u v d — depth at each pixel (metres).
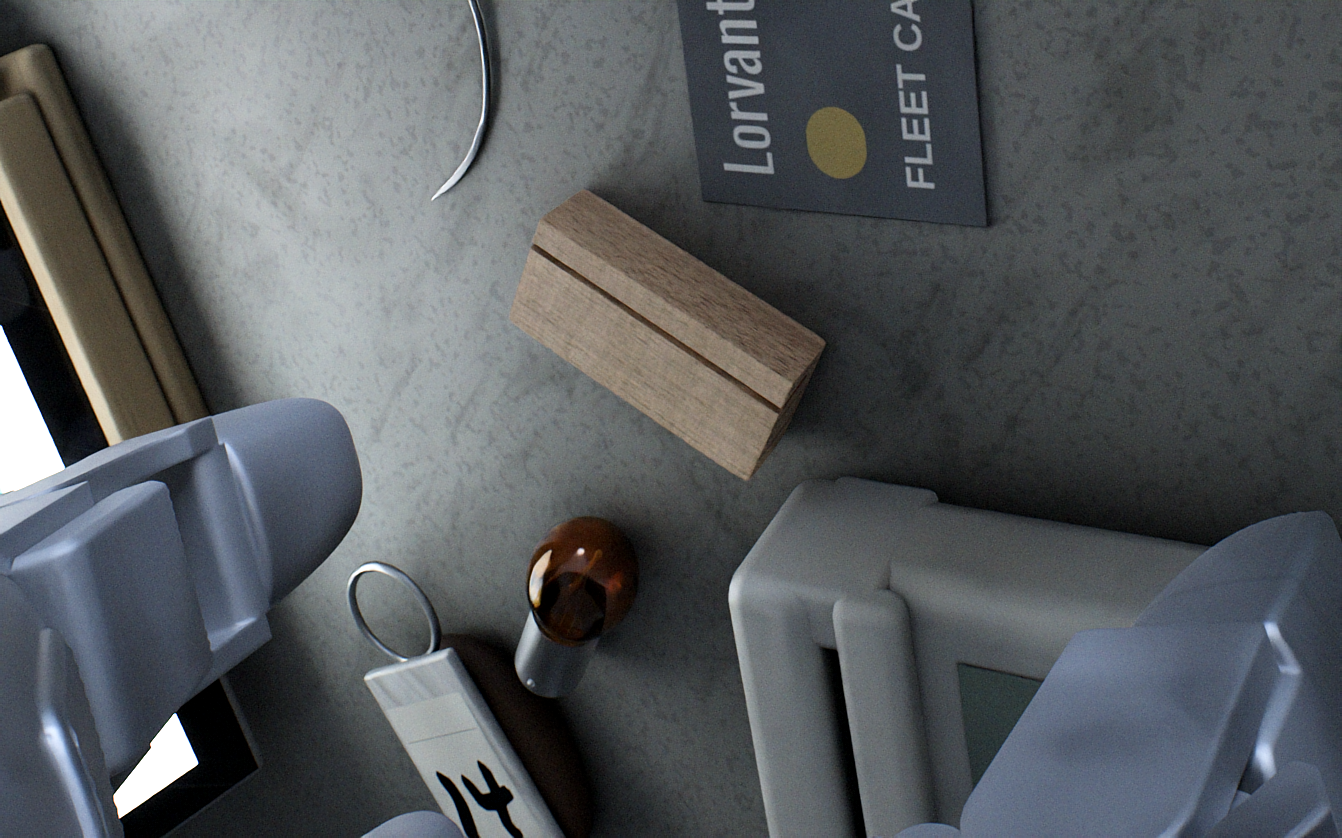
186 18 0.290
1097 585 0.202
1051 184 0.210
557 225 0.239
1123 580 0.203
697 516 0.263
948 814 0.215
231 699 0.327
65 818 0.068
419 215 0.274
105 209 0.313
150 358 0.317
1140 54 0.198
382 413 0.297
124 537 0.120
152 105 0.303
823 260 0.233
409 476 0.299
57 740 0.074
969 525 0.221
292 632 0.336
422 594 0.292
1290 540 0.104
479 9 0.251
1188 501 0.214
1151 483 0.216
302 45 0.276
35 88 0.308
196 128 0.298
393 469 0.300
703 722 0.278
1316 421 0.201
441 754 0.297
